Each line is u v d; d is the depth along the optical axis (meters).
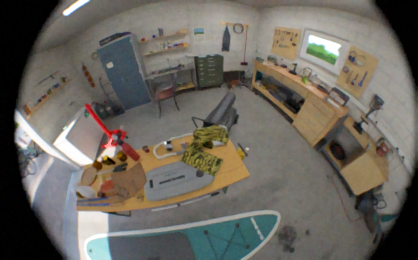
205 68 2.513
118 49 1.377
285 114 2.292
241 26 2.225
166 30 1.828
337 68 1.119
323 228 0.678
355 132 0.825
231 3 1.726
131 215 0.906
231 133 1.911
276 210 1.018
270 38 2.257
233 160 0.749
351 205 0.715
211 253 0.697
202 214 1.041
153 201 0.530
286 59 2.094
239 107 2.441
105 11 0.668
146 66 2.248
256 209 1.061
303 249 0.574
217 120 1.471
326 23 0.838
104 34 1.158
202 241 0.796
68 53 0.776
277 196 1.143
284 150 1.632
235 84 3.217
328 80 1.340
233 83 3.173
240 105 2.496
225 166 0.719
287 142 1.743
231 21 2.122
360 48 0.532
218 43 2.516
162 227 0.874
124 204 0.474
